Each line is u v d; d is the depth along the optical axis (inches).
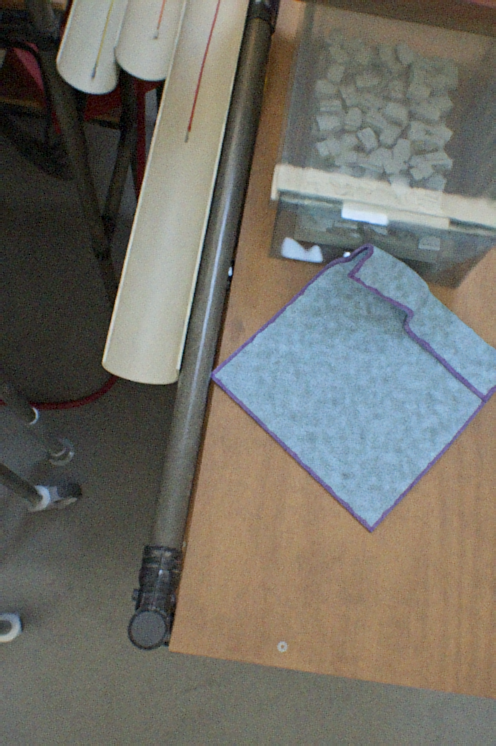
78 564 60.38
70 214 70.37
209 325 25.78
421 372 26.94
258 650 23.56
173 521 23.53
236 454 25.51
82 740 56.35
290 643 23.71
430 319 27.50
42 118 73.22
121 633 59.01
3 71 56.25
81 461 63.05
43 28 32.35
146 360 27.64
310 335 27.01
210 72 32.04
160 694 57.86
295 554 24.61
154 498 62.62
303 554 24.64
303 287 27.59
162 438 64.32
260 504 25.04
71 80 34.36
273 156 29.47
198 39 32.35
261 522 24.85
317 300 27.48
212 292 26.16
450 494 25.74
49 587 59.61
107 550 60.93
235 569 24.29
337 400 26.31
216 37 32.67
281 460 25.58
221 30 32.78
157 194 29.48
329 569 24.56
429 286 28.26
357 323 27.33
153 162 29.25
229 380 26.18
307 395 26.27
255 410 25.92
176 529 23.53
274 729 57.80
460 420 26.49
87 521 61.52
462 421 26.48
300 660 23.58
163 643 24.03
